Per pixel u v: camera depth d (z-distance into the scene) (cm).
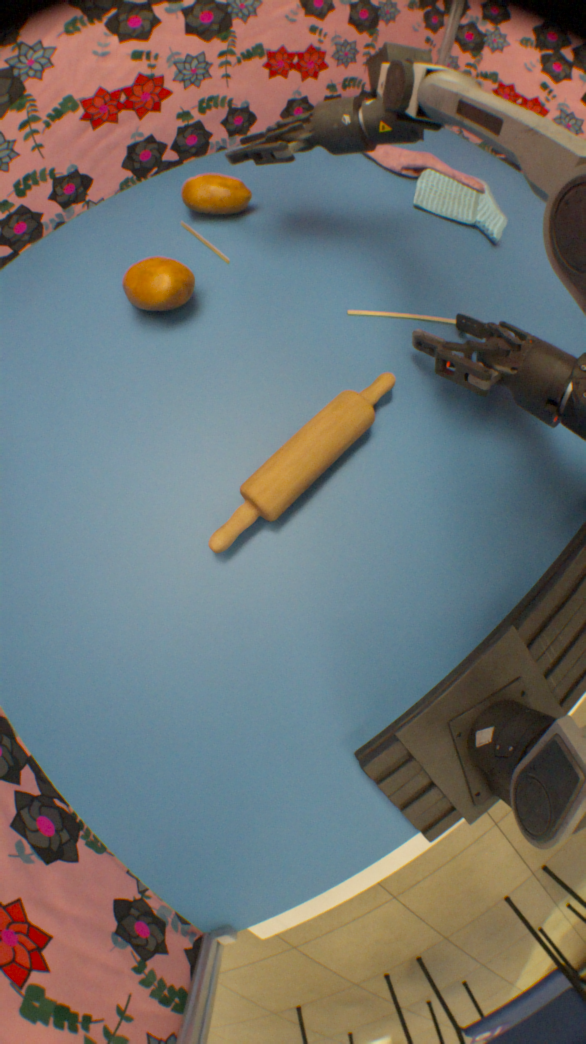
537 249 41.2
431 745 28.0
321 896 30.4
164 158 40.1
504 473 35.7
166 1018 14.5
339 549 34.6
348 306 38.1
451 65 28.7
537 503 35.4
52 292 38.9
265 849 31.0
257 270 38.8
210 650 33.5
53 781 31.5
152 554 34.5
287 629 33.8
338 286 38.5
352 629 33.8
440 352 30.1
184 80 25.3
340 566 34.5
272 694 33.1
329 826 31.4
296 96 36.0
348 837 31.2
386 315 37.7
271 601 34.1
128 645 33.5
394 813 31.5
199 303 38.1
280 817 31.5
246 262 39.0
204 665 33.3
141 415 36.2
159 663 33.3
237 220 40.3
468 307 38.5
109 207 41.6
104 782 31.7
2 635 33.4
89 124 25.9
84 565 34.3
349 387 36.6
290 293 38.3
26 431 36.1
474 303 38.7
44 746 32.0
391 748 28.6
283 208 40.8
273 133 23.9
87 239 40.4
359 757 30.8
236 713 32.8
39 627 33.5
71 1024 8.9
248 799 31.7
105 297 38.5
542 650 29.5
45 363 37.3
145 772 31.9
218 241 39.6
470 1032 44.7
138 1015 13.3
